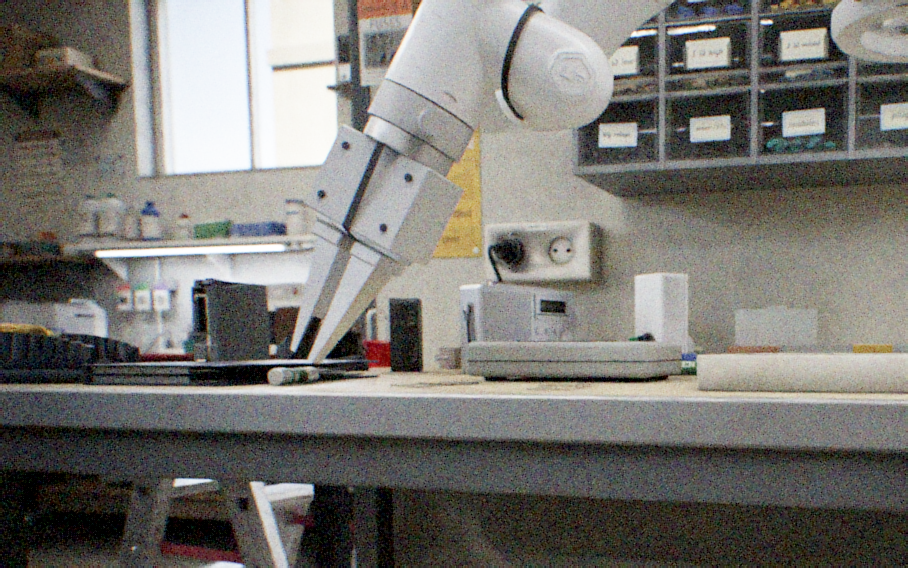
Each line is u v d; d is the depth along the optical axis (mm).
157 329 3789
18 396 643
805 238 1124
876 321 1110
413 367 989
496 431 544
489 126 1225
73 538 3736
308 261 3565
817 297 1126
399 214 641
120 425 620
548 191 1210
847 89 970
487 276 1195
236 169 3736
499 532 1272
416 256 673
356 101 1272
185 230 3564
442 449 593
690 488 550
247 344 915
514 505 1262
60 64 3612
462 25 630
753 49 963
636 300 1075
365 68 1222
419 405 557
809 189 1118
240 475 638
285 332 2880
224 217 3653
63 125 3831
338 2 3435
